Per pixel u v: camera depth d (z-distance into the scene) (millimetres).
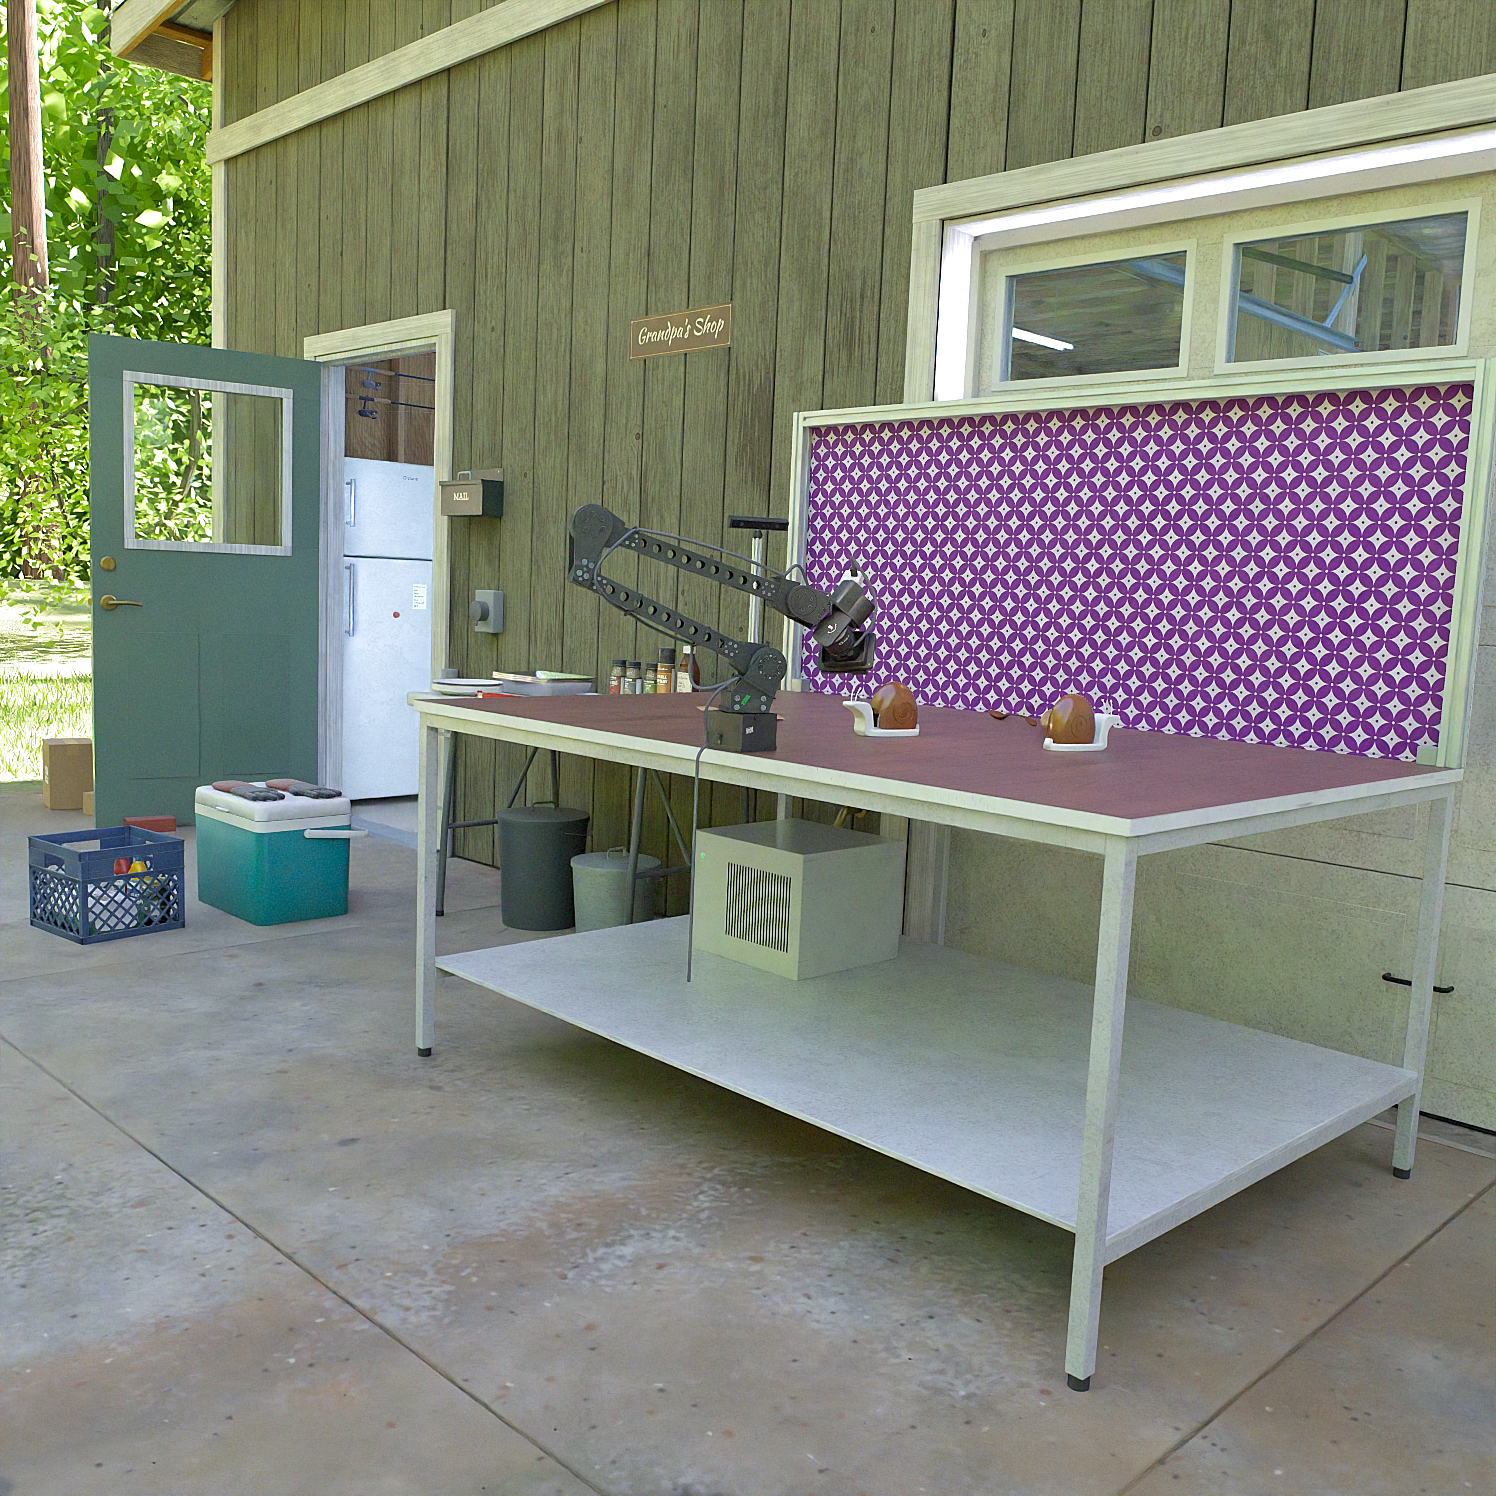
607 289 4823
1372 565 2855
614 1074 3257
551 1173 2696
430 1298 2207
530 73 5053
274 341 6507
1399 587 2818
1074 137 3525
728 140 4375
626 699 3485
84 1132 2782
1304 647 2968
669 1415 1923
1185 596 3160
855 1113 2456
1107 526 3294
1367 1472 1855
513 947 3460
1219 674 3111
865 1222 2546
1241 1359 2128
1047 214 3639
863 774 2243
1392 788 2510
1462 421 2713
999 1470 1831
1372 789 2449
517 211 5152
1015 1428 1927
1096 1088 1971
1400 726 2832
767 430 4331
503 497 5314
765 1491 1768
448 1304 2191
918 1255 2426
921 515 3693
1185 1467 1853
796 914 3261
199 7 6690
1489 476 2670
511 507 5282
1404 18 2960
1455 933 3122
